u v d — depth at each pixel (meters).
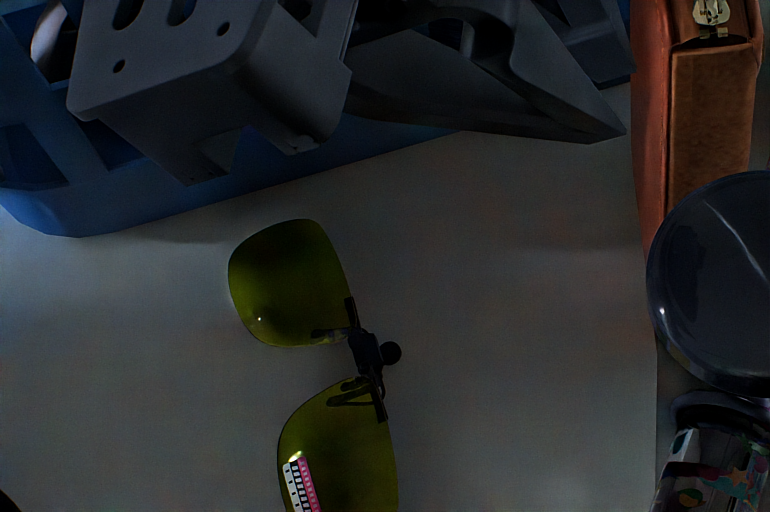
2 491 0.638
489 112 0.392
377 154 0.725
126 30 0.323
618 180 0.724
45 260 0.715
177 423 0.681
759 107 0.737
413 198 0.723
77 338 0.699
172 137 0.321
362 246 0.713
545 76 0.375
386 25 0.350
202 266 0.711
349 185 0.726
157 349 0.695
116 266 0.713
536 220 0.716
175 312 0.703
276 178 0.716
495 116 0.393
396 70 0.380
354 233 0.716
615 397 0.681
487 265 0.708
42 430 0.681
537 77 0.372
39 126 0.630
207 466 0.673
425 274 0.707
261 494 0.667
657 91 0.549
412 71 0.382
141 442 0.678
